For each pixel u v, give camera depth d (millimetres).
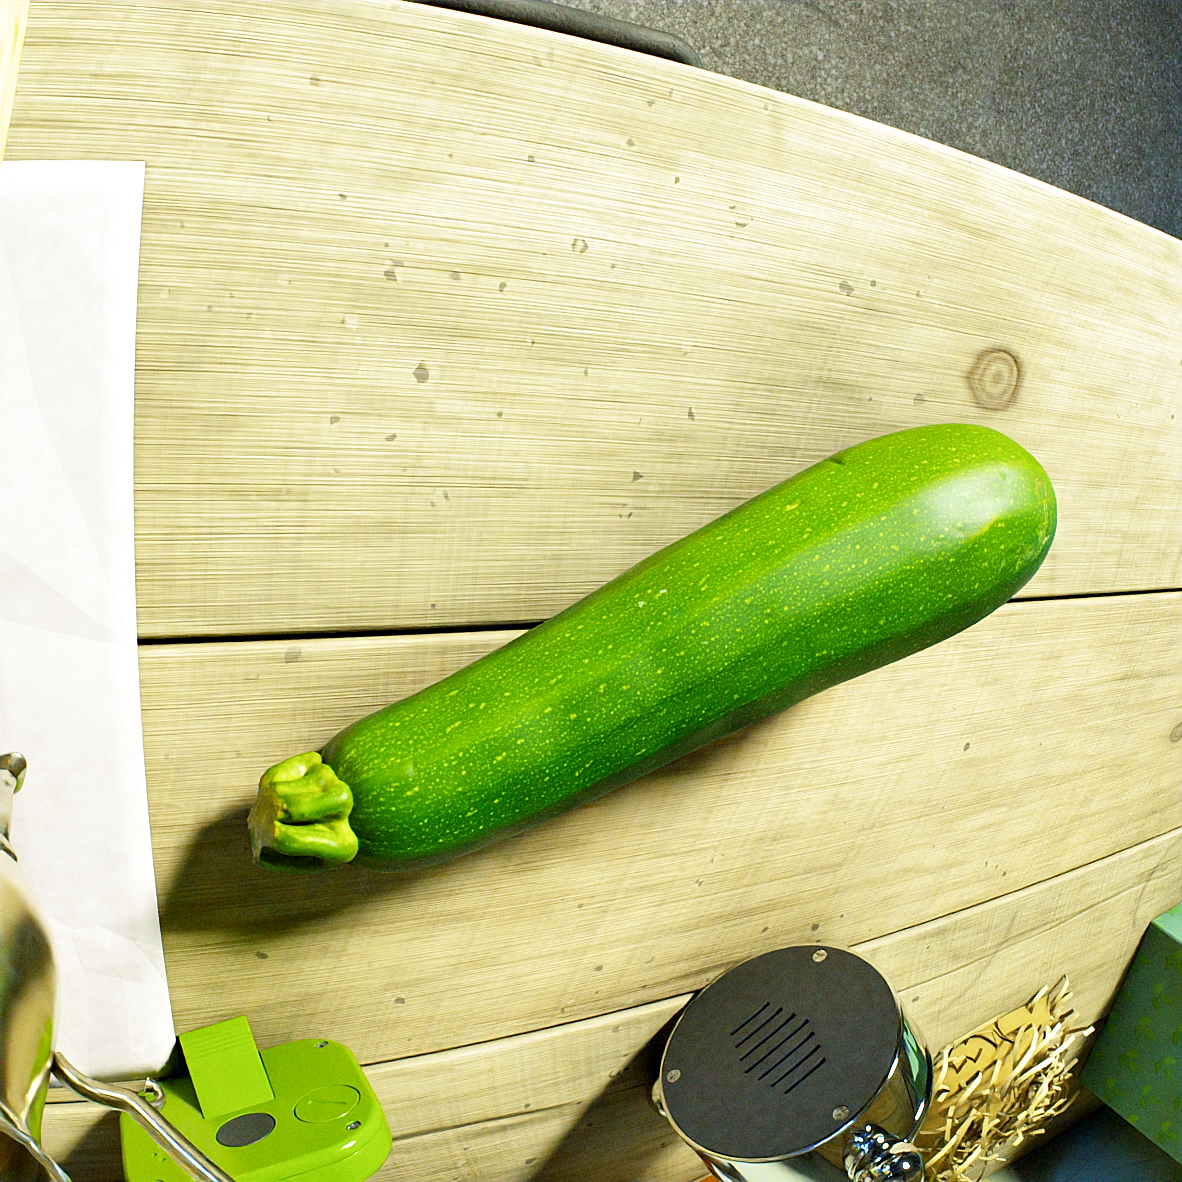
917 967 373
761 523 223
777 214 231
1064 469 312
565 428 225
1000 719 341
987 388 283
